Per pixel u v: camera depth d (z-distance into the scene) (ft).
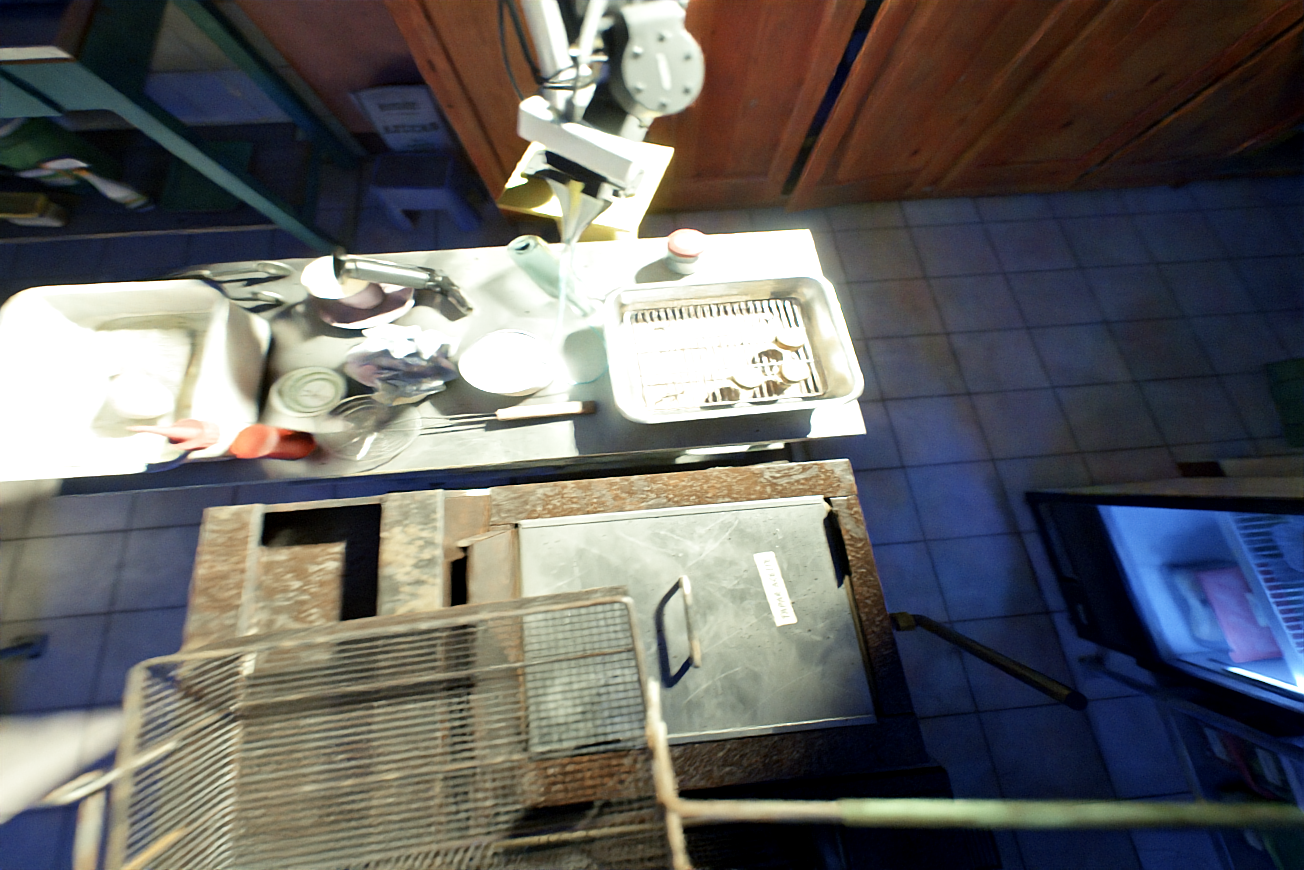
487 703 1.184
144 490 1.815
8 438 1.617
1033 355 5.269
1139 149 4.939
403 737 1.172
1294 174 6.138
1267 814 0.555
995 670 4.256
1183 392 5.161
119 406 1.626
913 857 1.569
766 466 1.816
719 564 1.689
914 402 5.063
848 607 1.651
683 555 1.696
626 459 2.986
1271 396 5.095
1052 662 4.286
